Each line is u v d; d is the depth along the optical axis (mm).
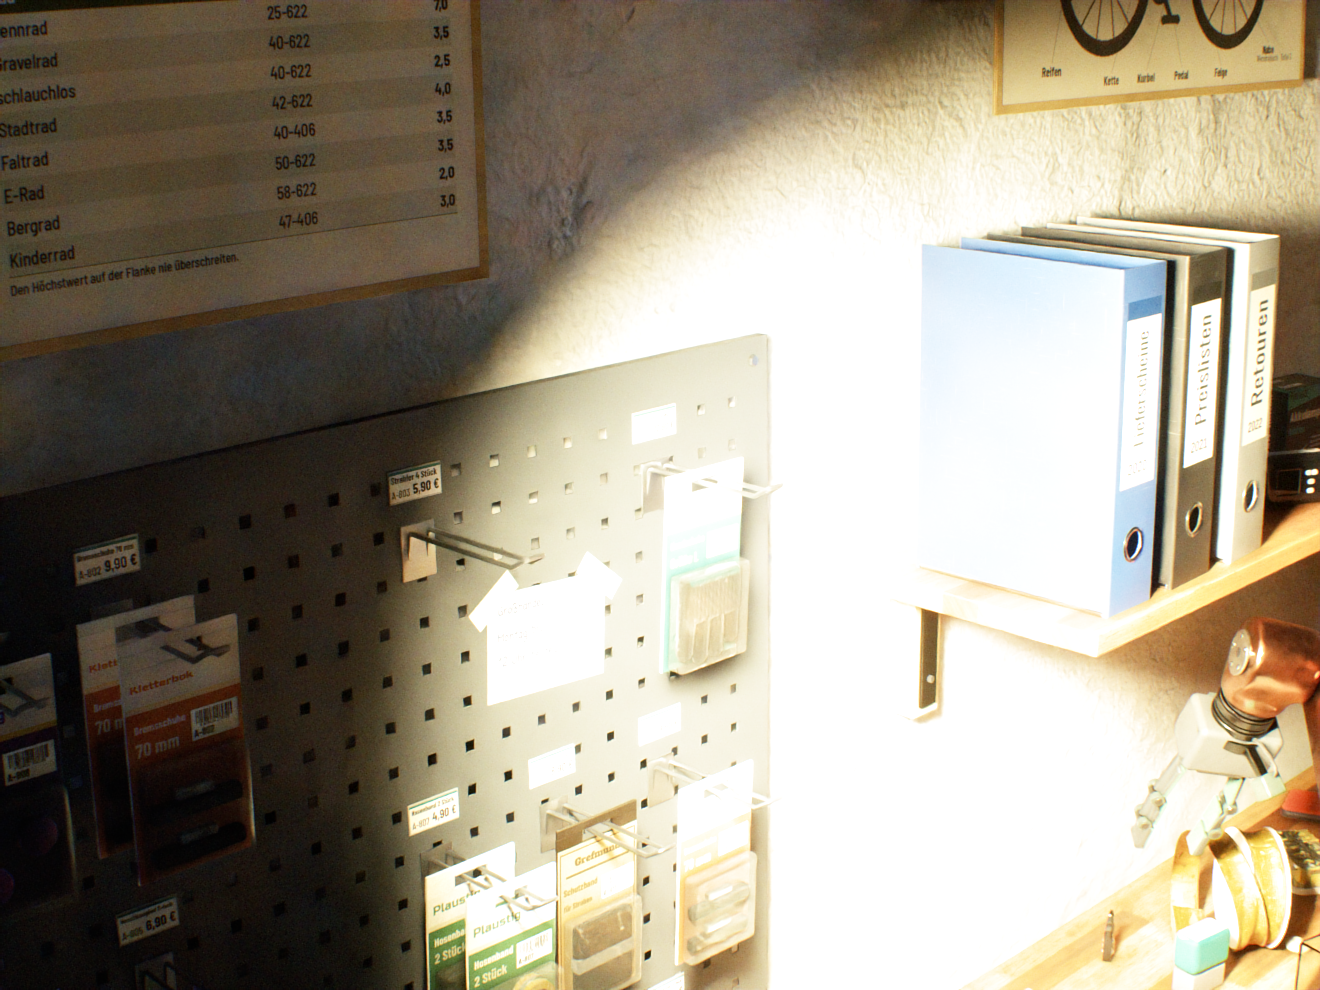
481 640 1521
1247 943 2125
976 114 1901
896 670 1958
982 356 1775
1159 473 1786
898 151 1821
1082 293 1680
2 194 1169
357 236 1365
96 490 1257
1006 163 1950
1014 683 2131
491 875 1490
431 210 1406
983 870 2160
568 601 1579
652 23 1574
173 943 1365
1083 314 1684
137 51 1215
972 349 1782
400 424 1426
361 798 1465
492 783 1558
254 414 1377
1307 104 2378
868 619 1929
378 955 1505
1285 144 2355
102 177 1215
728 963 1816
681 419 1634
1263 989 2075
